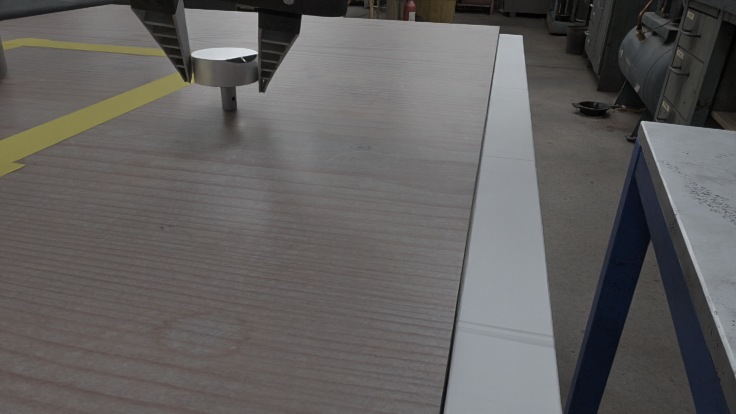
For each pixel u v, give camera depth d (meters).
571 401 0.708
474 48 0.593
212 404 0.134
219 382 0.141
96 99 0.376
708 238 0.339
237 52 0.350
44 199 0.234
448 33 0.685
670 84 2.223
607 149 2.976
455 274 0.189
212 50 0.355
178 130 0.321
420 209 0.234
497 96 0.421
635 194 0.566
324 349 0.153
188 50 0.336
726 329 0.258
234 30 0.666
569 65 5.026
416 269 0.191
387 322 0.164
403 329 0.161
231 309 0.168
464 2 8.431
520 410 0.138
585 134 3.203
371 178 0.263
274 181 0.257
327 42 0.605
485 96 0.409
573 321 1.609
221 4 1.432
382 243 0.207
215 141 0.305
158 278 0.182
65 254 0.195
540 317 0.173
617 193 2.450
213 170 0.267
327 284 0.182
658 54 2.830
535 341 0.163
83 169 0.265
